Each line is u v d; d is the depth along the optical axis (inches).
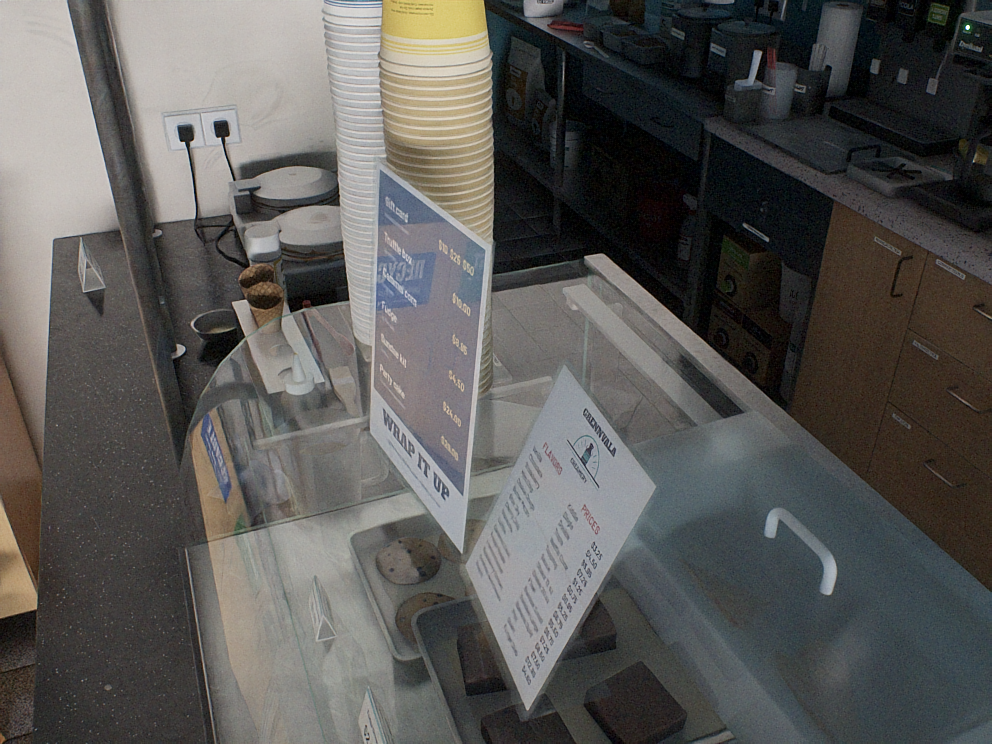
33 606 87.61
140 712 43.91
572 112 203.71
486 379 38.58
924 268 85.11
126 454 61.03
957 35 79.79
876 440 96.17
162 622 48.70
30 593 86.75
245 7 86.44
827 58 116.91
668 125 123.24
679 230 147.53
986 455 82.58
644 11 156.09
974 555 86.27
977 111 99.13
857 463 99.50
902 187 89.05
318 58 91.32
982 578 85.89
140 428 63.52
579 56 142.29
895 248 87.96
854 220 92.50
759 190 106.41
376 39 34.93
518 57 187.15
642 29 141.37
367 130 36.76
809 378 104.41
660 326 43.68
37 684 45.27
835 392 100.61
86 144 87.30
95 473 59.33
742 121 109.75
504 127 192.50
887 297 90.32
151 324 44.03
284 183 87.46
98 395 66.98
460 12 30.26
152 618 48.93
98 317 76.91
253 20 87.28
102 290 81.06
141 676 45.71
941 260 83.01
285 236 78.11
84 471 59.50
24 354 95.30
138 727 43.21
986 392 81.18
